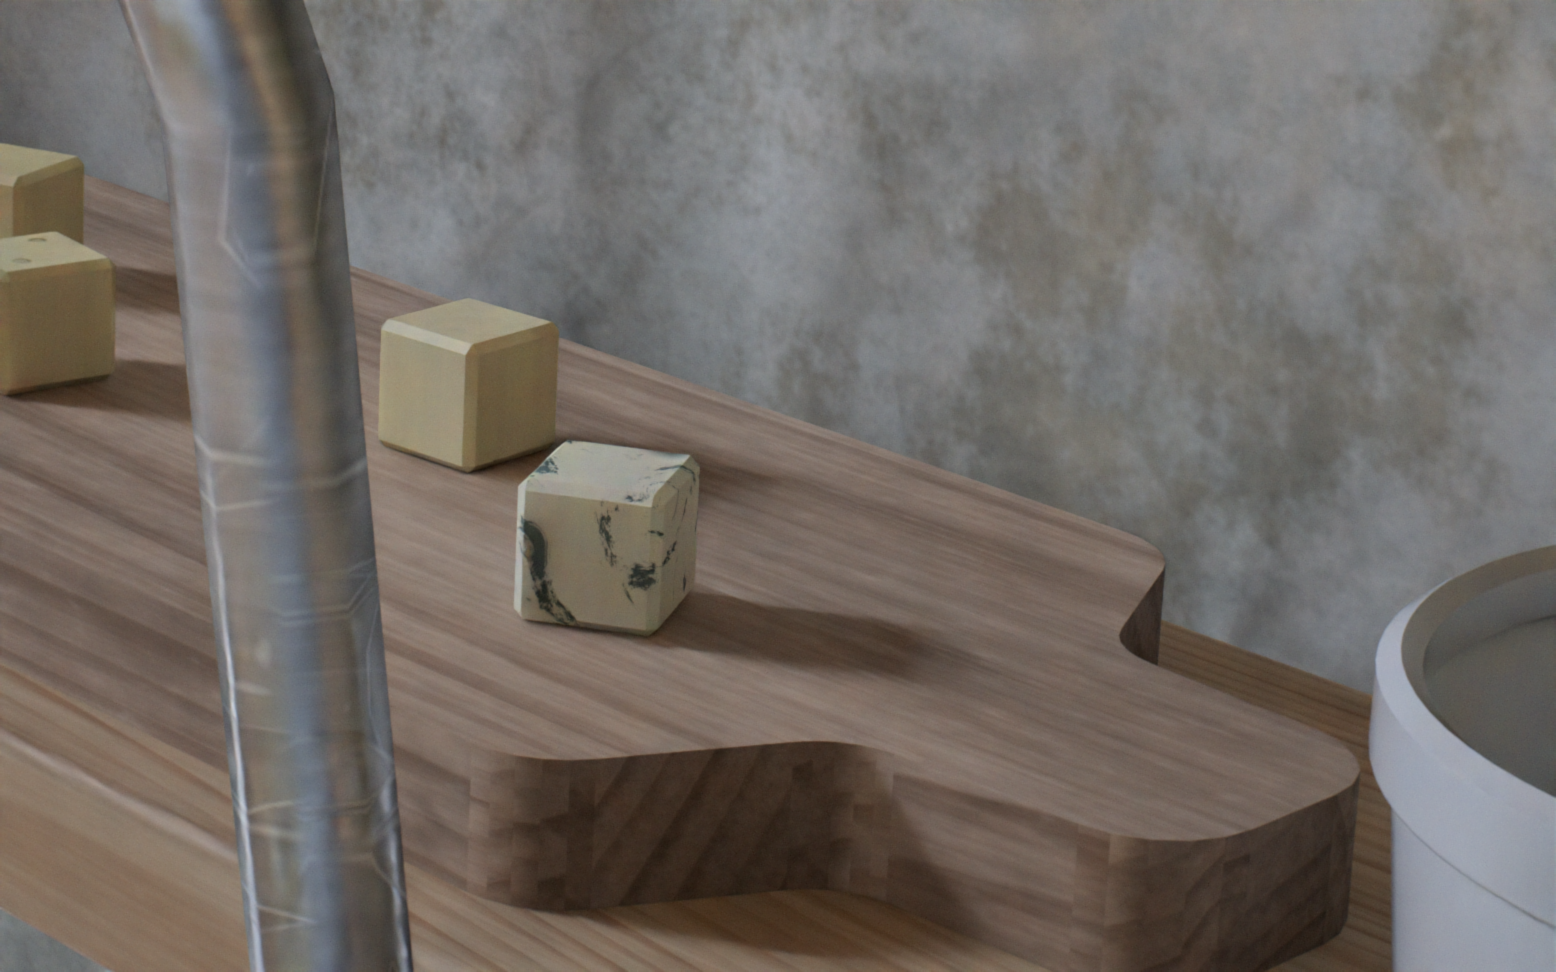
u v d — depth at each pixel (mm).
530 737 394
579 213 557
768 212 531
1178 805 385
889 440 521
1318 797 389
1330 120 464
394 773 218
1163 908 379
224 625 213
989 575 446
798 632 426
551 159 560
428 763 397
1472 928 325
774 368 534
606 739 394
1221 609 485
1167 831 379
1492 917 322
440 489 466
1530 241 447
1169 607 491
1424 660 349
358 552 212
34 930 677
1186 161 480
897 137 513
